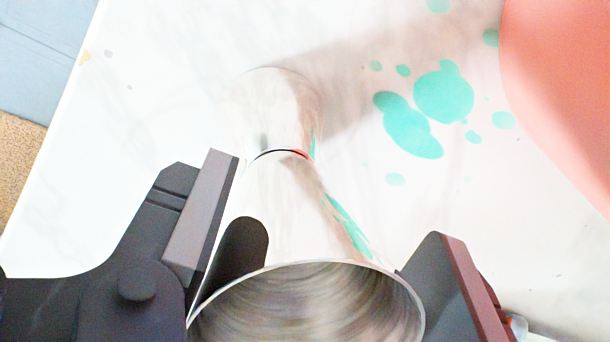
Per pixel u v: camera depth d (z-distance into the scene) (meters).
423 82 0.160
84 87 0.146
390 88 0.160
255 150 0.127
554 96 0.125
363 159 0.177
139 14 0.135
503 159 0.187
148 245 0.071
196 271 0.065
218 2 0.136
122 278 0.056
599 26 0.105
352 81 0.157
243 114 0.138
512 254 0.224
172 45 0.141
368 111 0.165
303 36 0.145
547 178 0.197
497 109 0.172
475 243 0.216
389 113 0.166
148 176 0.169
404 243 0.209
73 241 0.182
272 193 0.100
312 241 0.080
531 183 0.197
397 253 0.213
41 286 0.059
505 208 0.204
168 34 0.139
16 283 0.058
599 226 0.219
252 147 0.129
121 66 0.143
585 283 0.245
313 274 0.123
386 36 0.149
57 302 0.058
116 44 0.139
